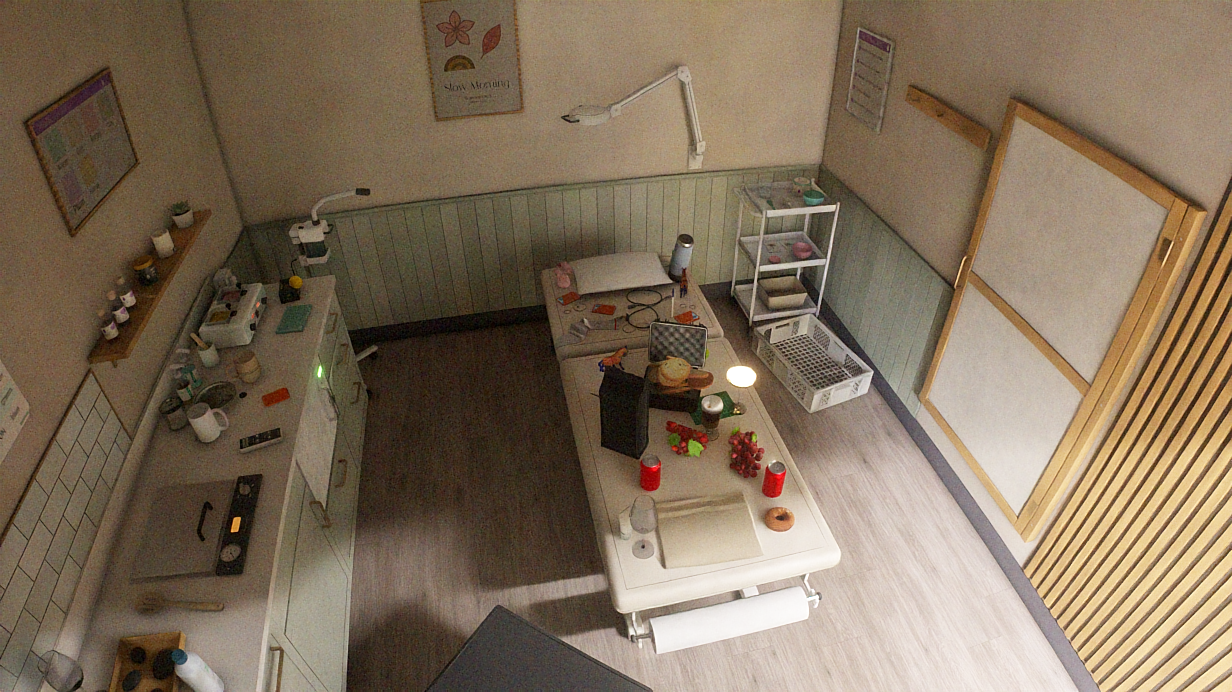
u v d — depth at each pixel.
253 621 1.606
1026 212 2.275
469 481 3.126
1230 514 1.548
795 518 2.082
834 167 3.757
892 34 2.957
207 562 1.724
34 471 1.455
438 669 2.376
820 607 2.589
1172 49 1.554
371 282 3.723
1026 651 2.361
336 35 2.897
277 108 3.028
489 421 3.446
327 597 2.217
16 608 1.281
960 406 2.842
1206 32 1.434
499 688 1.923
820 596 2.072
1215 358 1.580
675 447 2.251
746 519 2.069
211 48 2.766
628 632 2.451
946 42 2.588
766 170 3.839
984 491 2.781
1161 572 1.808
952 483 3.011
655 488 2.161
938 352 2.949
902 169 3.097
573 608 2.603
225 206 3.094
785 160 3.846
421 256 3.699
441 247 3.695
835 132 3.676
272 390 2.342
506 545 2.842
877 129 3.221
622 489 2.183
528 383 3.682
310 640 1.956
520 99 3.288
